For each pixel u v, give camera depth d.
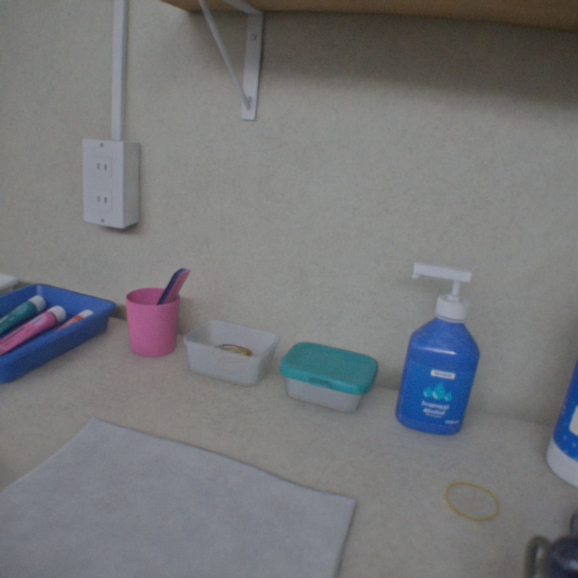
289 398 0.594
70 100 0.706
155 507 0.404
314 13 0.555
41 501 0.393
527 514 0.433
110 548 0.358
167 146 0.672
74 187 0.749
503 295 0.575
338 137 0.589
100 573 0.336
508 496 0.456
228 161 0.648
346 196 0.607
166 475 0.442
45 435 0.481
